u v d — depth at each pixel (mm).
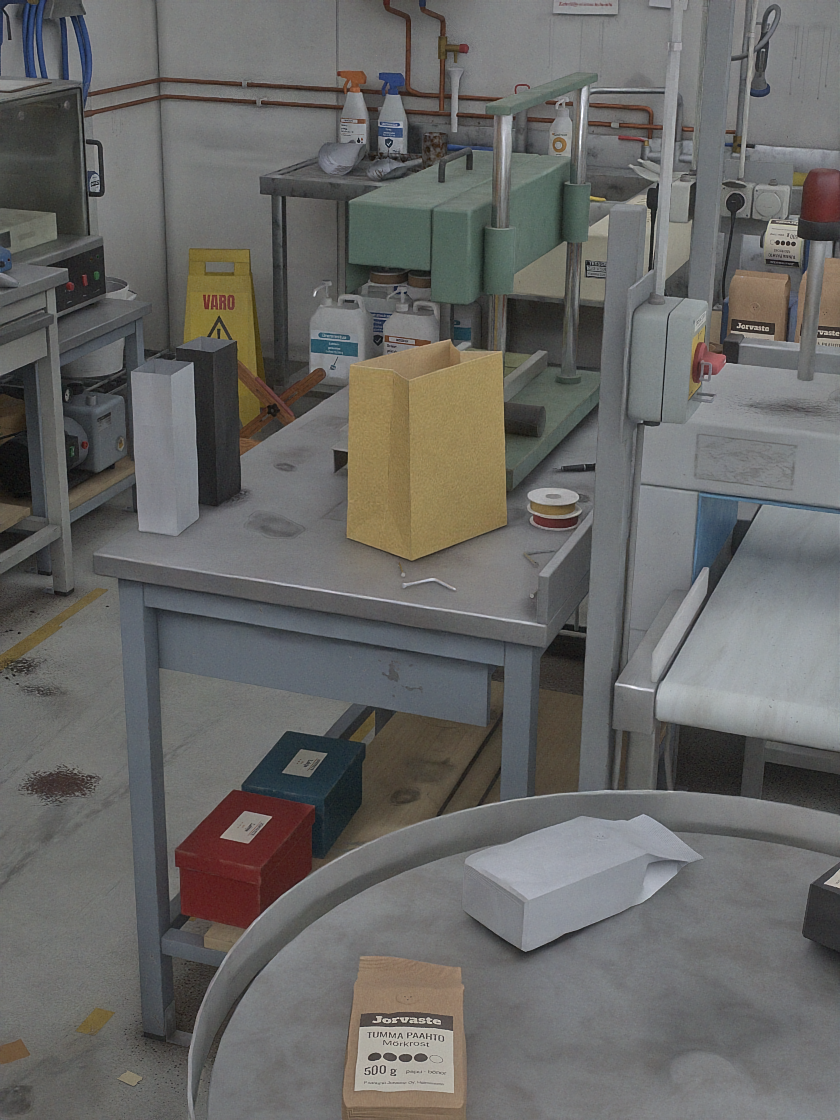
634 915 1840
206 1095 2684
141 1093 2686
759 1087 1582
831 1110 1554
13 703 3926
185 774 3631
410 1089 1462
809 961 1767
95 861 3309
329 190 5261
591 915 1810
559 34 5541
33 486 4545
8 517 4413
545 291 3421
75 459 4695
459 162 3020
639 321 1936
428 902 1857
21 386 5234
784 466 2232
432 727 3368
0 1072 2728
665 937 1803
